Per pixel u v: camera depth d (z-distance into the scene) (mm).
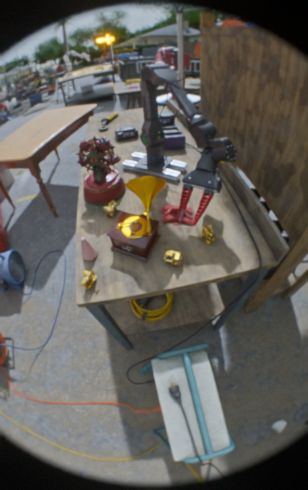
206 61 1006
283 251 570
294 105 539
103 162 758
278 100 610
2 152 1489
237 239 673
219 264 622
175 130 1004
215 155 571
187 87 2189
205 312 1154
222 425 500
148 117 701
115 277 613
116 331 870
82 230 724
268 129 752
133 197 810
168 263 633
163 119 1016
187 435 490
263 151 845
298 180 671
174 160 956
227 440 459
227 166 824
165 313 1142
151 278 607
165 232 702
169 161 888
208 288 1240
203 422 493
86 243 606
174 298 1216
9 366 1127
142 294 582
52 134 1532
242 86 796
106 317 711
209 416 528
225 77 899
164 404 568
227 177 850
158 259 643
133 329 1116
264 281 1329
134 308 1163
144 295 590
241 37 587
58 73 7001
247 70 696
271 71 557
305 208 669
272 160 801
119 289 590
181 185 842
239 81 799
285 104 583
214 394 576
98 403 1035
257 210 680
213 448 445
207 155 595
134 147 1051
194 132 580
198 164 604
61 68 7139
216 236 684
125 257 652
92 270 629
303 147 586
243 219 716
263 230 666
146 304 1180
